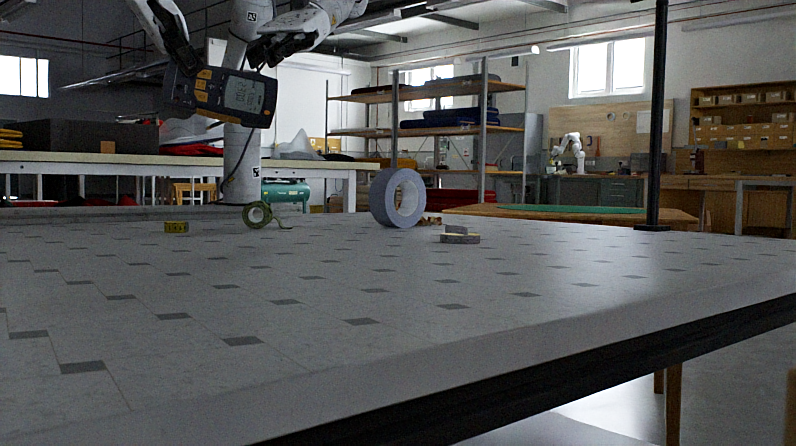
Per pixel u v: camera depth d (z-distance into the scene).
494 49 11.338
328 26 1.257
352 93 7.742
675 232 1.566
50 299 0.619
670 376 2.121
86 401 0.351
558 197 8.402
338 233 1.358
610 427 2.436
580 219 2.171
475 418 0.529
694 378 3.060
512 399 0.567
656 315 0.691
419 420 0.503
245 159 1.732
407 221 1.526
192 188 9.898
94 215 1.498
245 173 1.734
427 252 1.057
